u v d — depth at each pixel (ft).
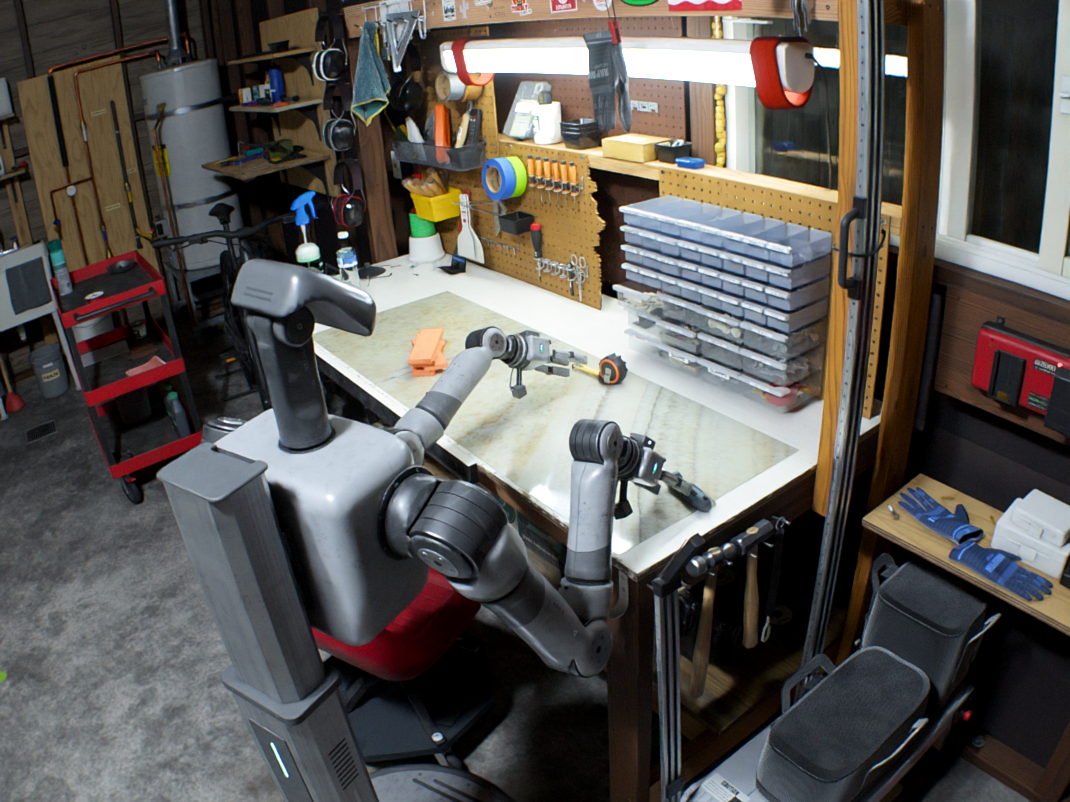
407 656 5.673
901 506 5.227
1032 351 4.306
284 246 16.563
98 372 10.664
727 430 5.388
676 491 4.808
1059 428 4.117
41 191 14.087
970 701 5.610
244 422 4.039
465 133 8.008
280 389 3.264
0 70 12.830
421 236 9.110
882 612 5.354
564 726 6.915
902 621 5.212
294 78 12.408
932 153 4.406
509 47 6.368
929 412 5.695
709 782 5.154
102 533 9.980
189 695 7.377
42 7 12.856
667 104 6.350
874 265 4.240
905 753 5.113
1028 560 4.543
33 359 13.722
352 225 8.878
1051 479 4.949
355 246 13.329
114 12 13.620
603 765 6.493
